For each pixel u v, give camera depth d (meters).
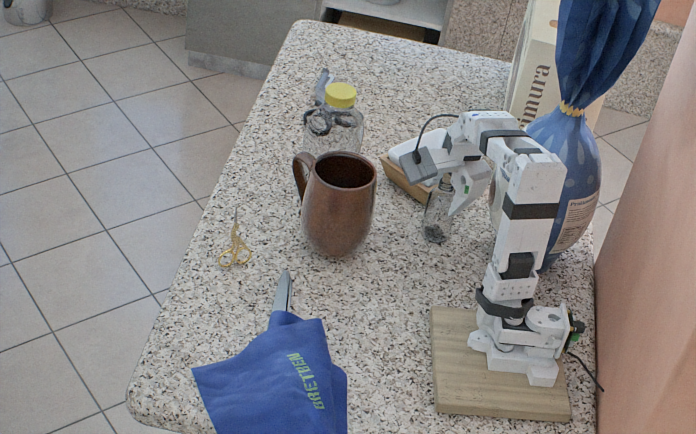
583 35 1.054
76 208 2.845
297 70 1.589
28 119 3.100
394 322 1.225
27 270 2.623
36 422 2.278
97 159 3.026
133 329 2.562
